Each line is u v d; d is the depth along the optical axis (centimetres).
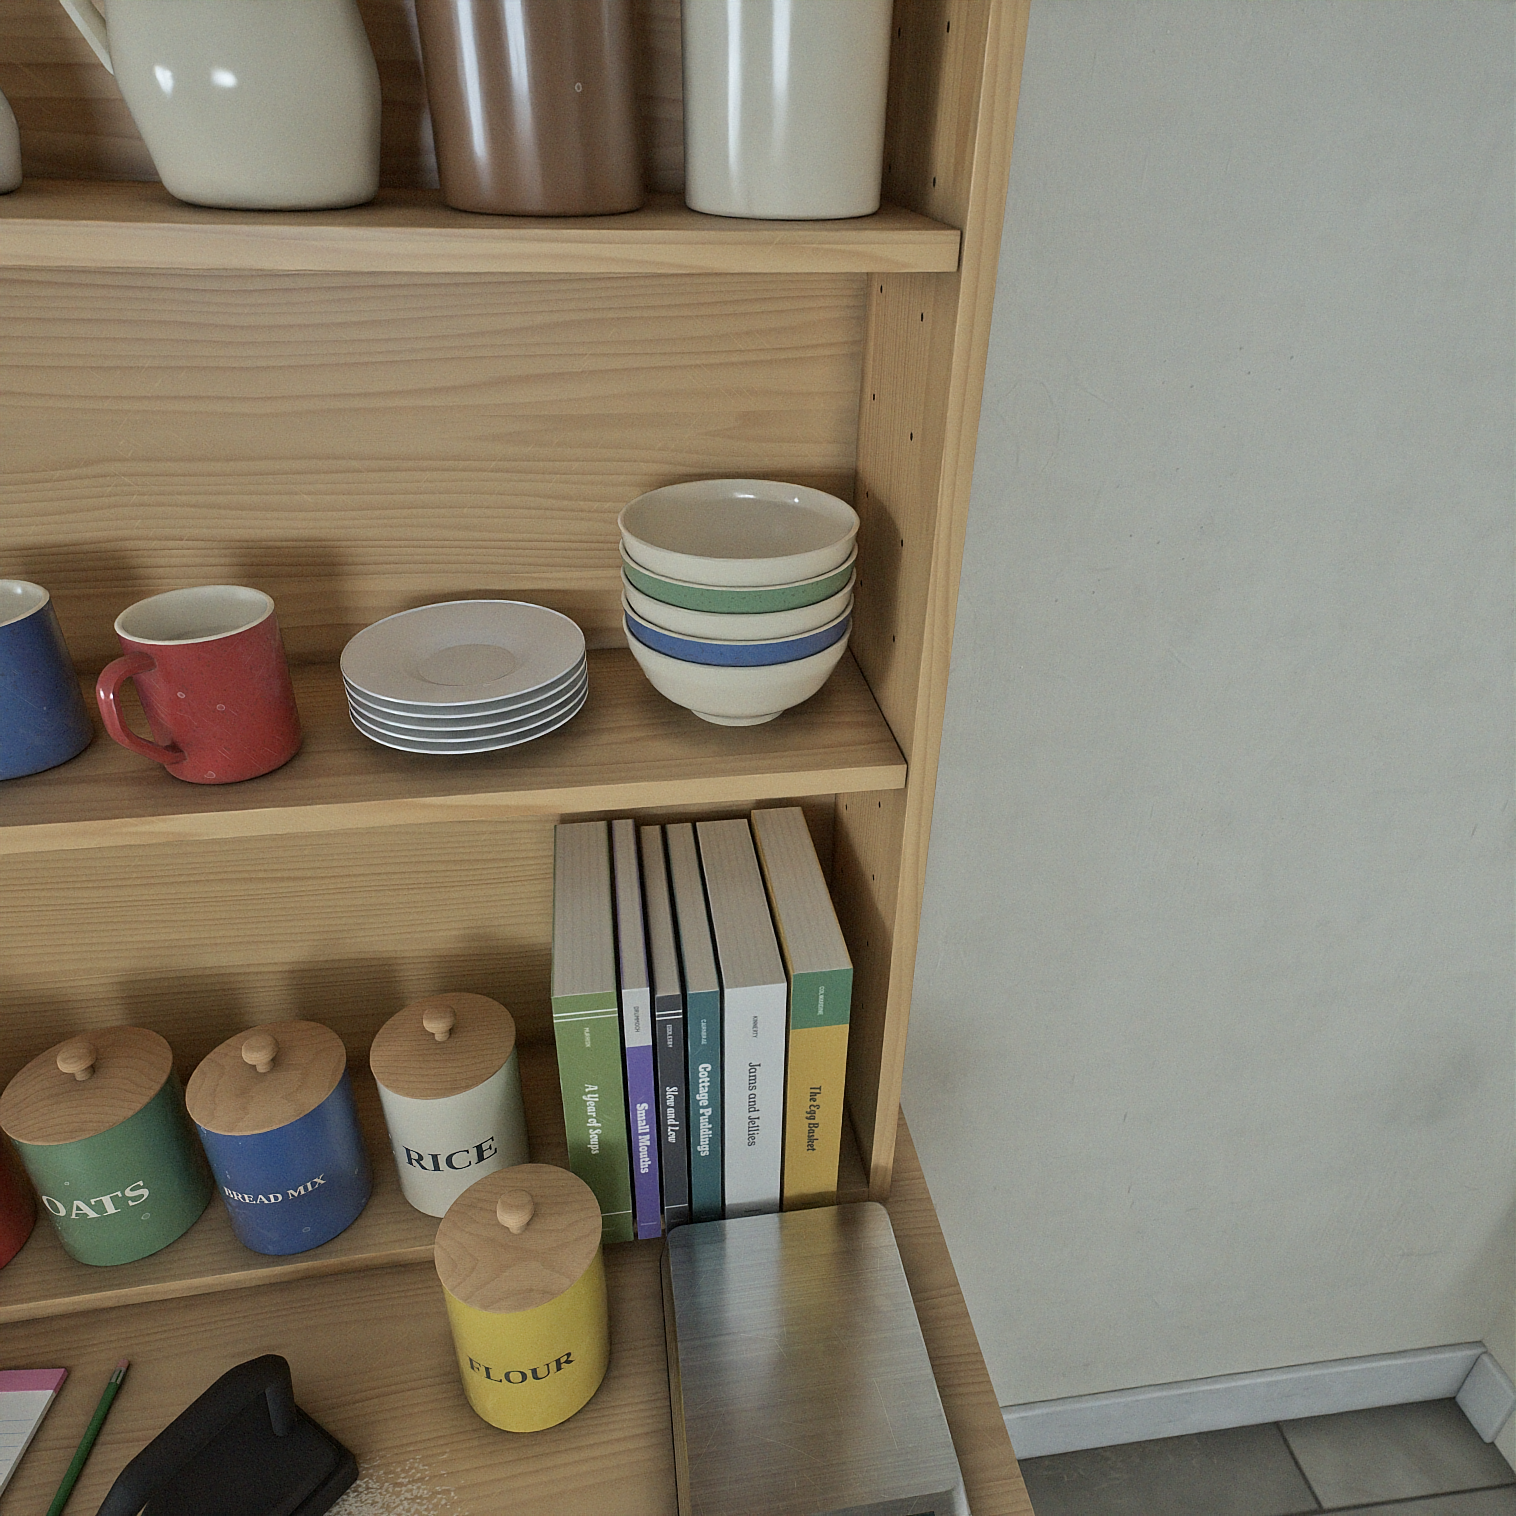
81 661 76.2
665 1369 78.5
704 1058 75.9
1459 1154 138.8
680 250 51.3
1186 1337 151.9
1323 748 101.3
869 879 81.5
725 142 53.8
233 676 61.8
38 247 47.5
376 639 71.0
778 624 64.5
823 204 54.8
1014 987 111.4
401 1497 71.5
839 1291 78.3
